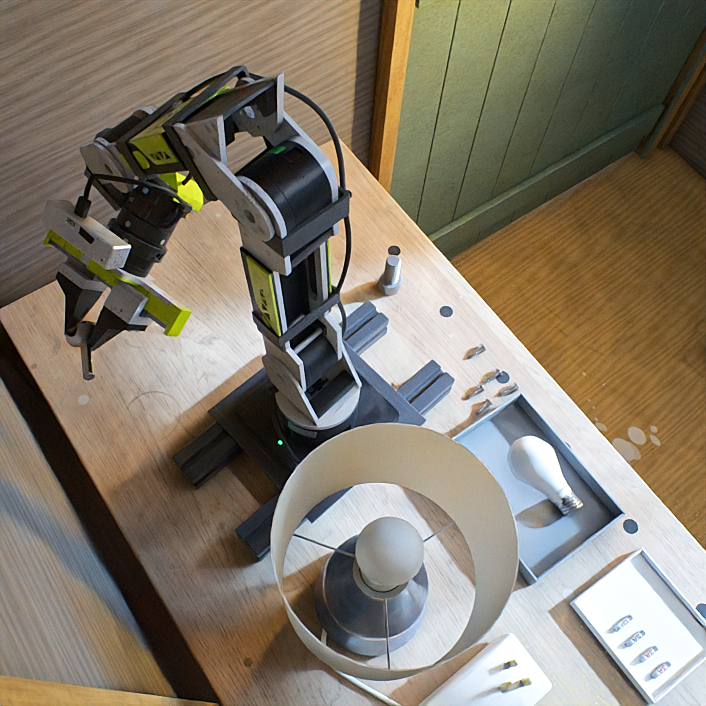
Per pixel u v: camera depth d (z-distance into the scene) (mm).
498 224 2056
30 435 929
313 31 1066
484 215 1898
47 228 1062
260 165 530
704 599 866
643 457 1834
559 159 1952
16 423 878
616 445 1845
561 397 971
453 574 870
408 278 1043
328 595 748
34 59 844
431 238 1836
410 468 707
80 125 954
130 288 776
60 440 1213
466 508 695
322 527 889
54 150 961
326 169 538
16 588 477
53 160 973
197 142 522
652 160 2242
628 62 1743
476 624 642
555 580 870
